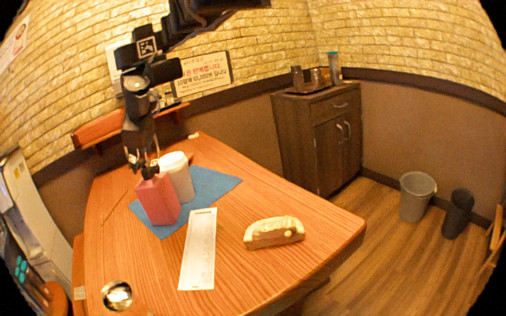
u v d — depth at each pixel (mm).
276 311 343
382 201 1429
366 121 1570
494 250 270
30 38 536
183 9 175
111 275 395
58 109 844
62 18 665
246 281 374
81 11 736
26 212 563
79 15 739
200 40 1209
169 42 275
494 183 590
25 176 672
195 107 1290
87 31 816
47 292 420
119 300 284
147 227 566
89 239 526
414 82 1064
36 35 569
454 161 950
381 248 1065
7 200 415
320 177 1447
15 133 645
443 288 564
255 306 317
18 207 493
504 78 313
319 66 1721
